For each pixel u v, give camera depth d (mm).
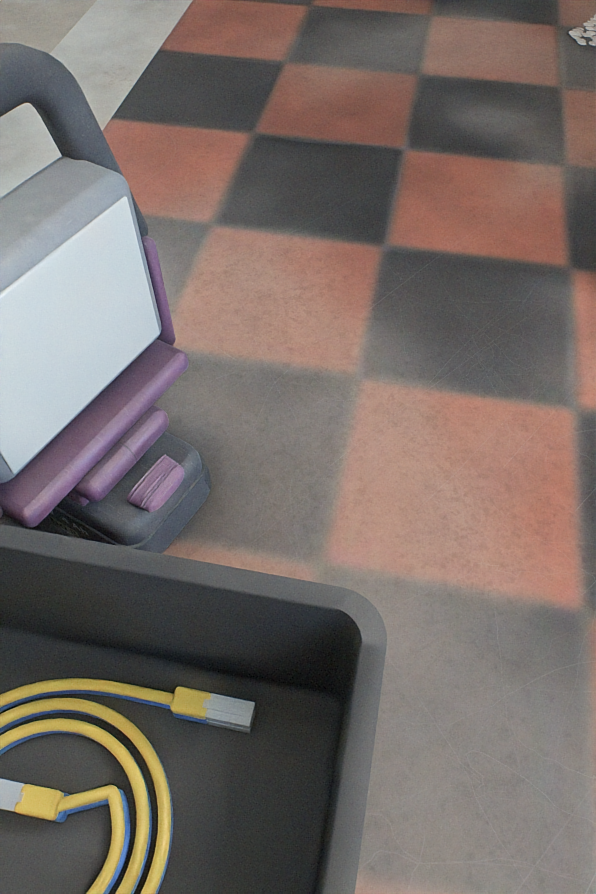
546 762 335
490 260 558
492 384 480
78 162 295
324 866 219
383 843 315
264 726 340
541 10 835
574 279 544
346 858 209
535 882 306
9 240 263
